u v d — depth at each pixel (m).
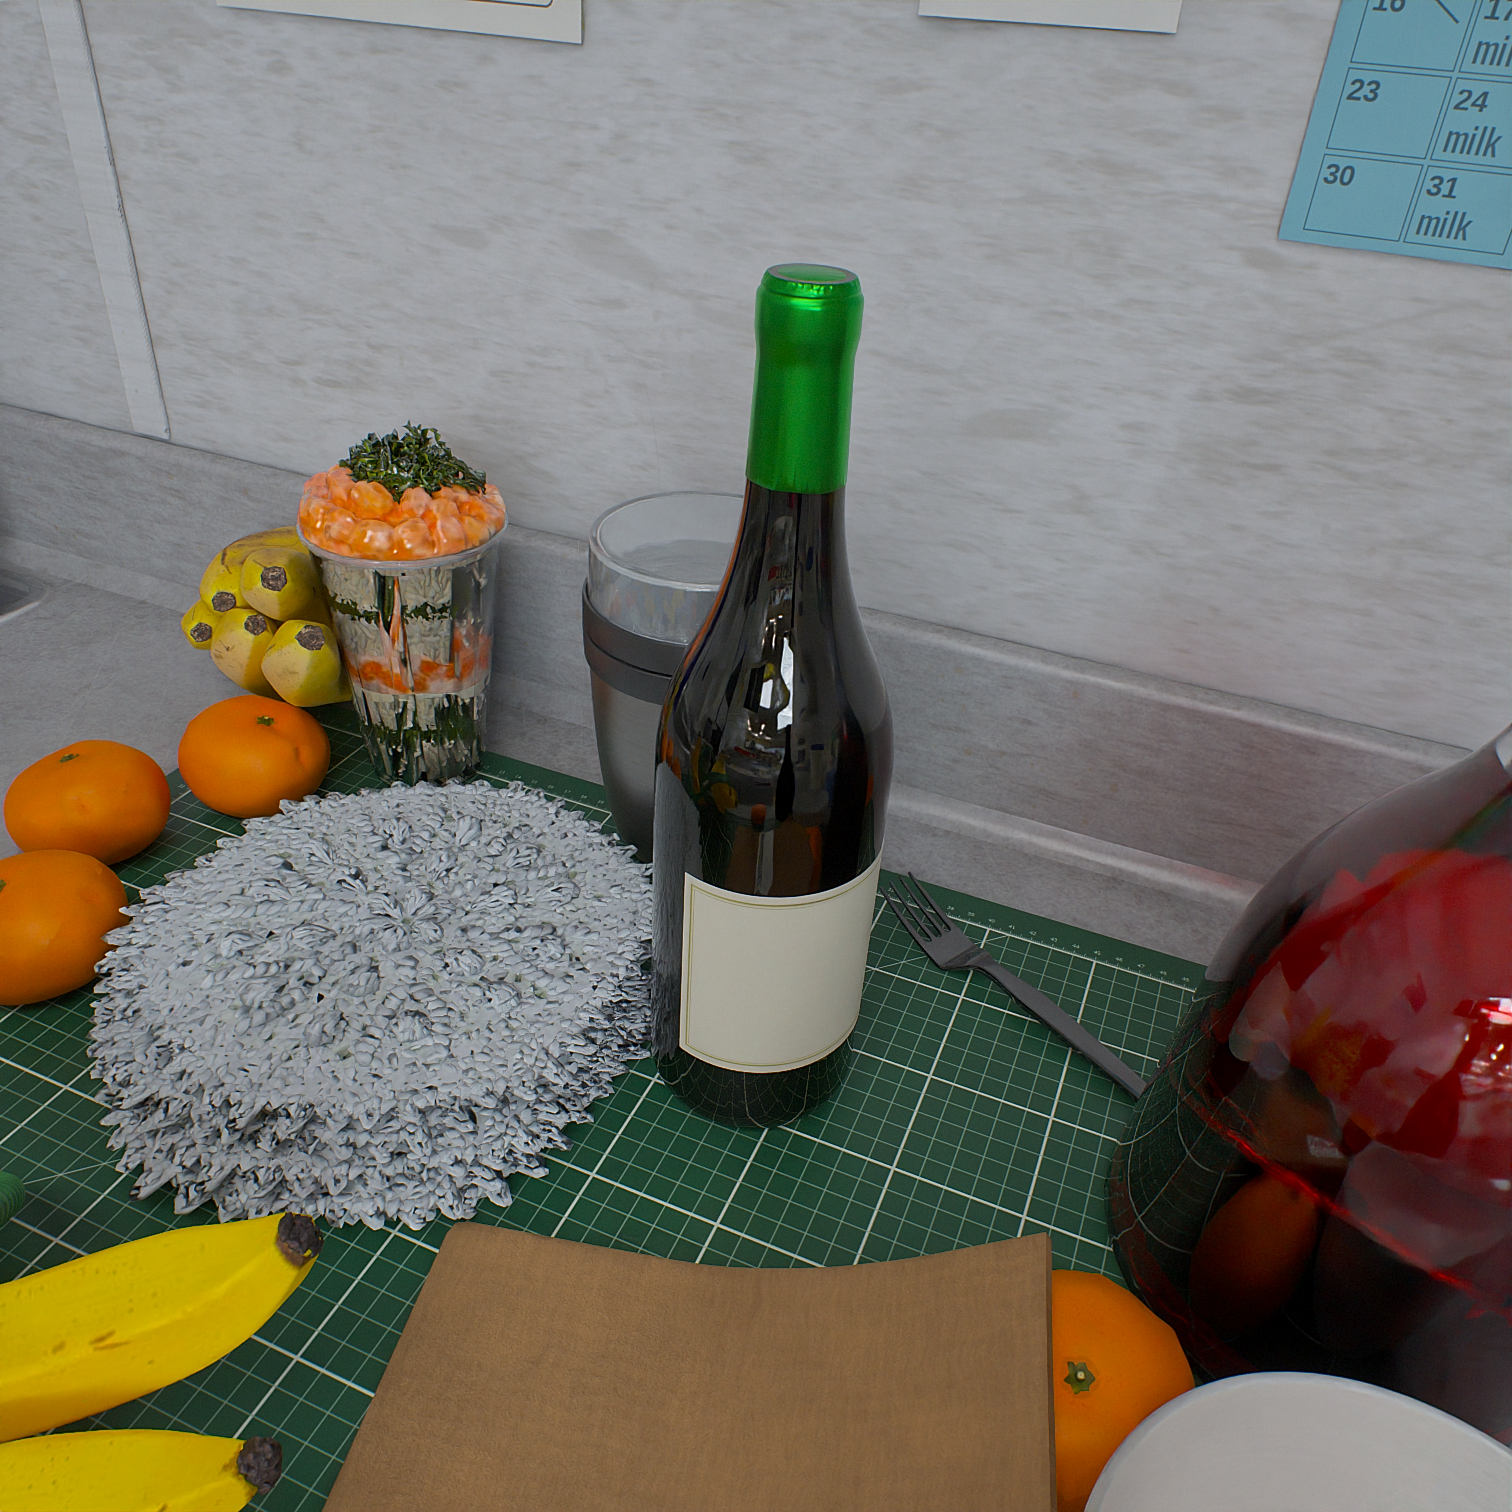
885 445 0.594
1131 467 0.554
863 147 0.531
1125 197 0.502
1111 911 0.602
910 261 0.547
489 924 0.499
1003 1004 0.539
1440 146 0.452
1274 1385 0.327
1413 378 0.494
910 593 0.628
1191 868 0.618
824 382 0.338
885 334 0.567
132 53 0.646
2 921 0.481
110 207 0.696
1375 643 0.551
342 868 0.514
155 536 0.789
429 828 0.546
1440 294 0.477
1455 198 0.458
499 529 0.581
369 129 0.616
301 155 0.638
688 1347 0.395
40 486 0.807
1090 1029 0.530
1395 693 0.559
